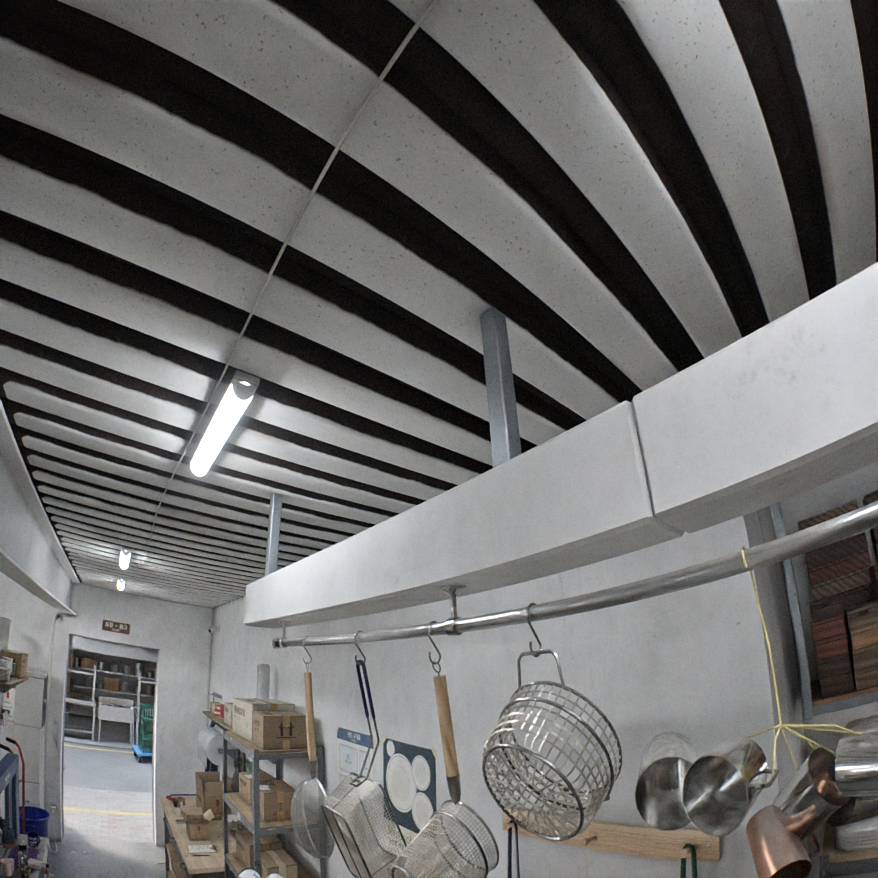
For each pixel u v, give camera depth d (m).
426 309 0.852
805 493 1.497
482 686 1.606
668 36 0.406
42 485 1.588
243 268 0.727
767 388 0.380
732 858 0.773
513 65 0.462
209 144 0.518
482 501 0.686
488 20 0.415
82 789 4.717
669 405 0.471
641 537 0.526
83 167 0.530
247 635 3.955
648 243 0.703
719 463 0.410
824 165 0.509
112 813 4.269
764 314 0.883
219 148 0.527
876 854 0.676
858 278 0.308
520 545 0.607
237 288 0.765
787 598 1.470
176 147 0.510
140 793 5.346
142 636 4.552
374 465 1.530
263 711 2.493
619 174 0.590
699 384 0.444
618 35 0.453
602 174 0.593
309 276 0.807
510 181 0.634
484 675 1.612
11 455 1.263
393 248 0.719
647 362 1.016
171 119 0.476
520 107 0.510
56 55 0.356
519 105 0.508
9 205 0.501
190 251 0.675
